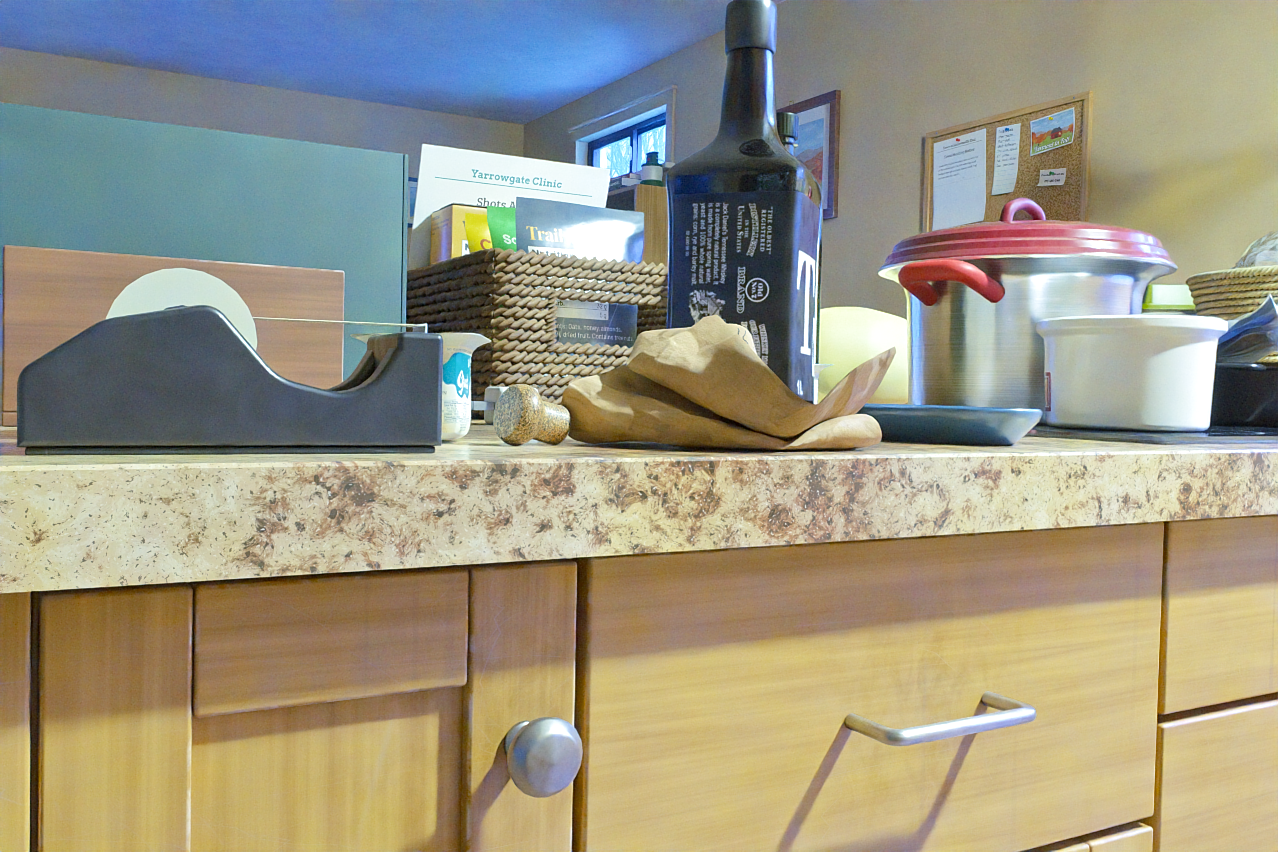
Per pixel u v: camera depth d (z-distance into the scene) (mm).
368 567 408
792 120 968
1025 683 622
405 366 453
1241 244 2677
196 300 438
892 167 3725
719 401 524
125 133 736
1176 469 642
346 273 812
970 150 3412
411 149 6032
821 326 1371
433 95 5753
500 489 433
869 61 3827
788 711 539
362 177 815
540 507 442
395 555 413
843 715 557
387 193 825
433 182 1166
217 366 422
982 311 1006
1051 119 3146
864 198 3845
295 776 430
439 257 1149
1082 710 647
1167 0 2850
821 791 551
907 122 3665
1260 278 1648
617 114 5355
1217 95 2731
